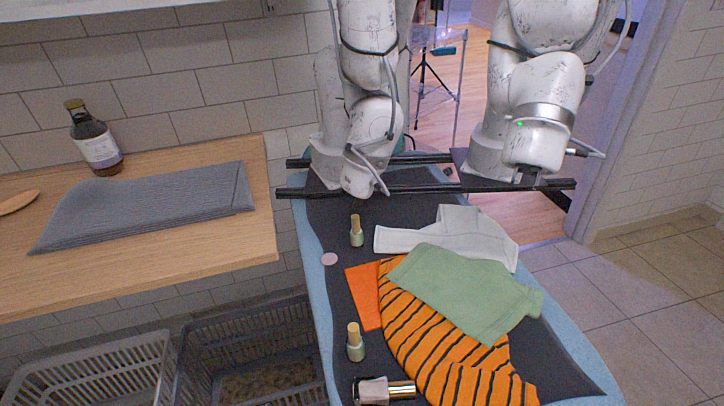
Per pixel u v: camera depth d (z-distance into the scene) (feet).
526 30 1.599
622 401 1.504
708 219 6.361
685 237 6.115
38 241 2.380
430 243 2.250
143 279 2.113
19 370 3.852
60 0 1.980
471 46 15.704
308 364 4.648
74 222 2.459
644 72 4.494
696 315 4.969
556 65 1.538
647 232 6.258
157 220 2.432
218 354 4.924
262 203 2.627
